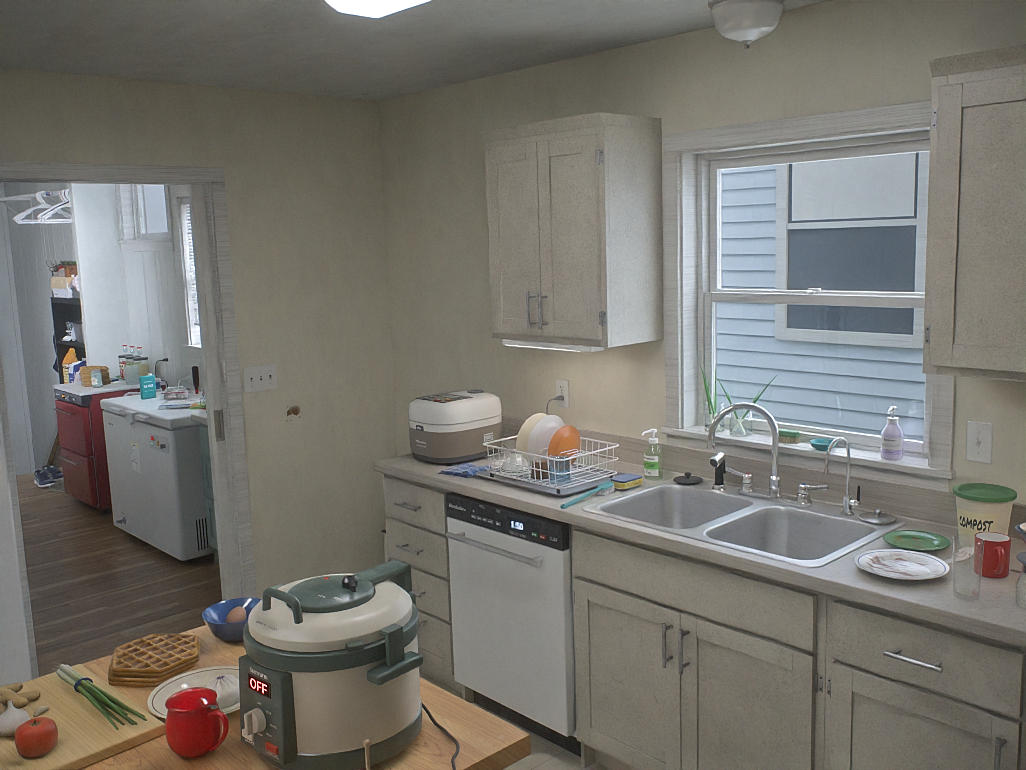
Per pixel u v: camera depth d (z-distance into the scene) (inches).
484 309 162.91
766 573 97.68
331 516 178.49
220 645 81.95
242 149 159.82
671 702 110.83
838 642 93.68
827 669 95.88
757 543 115.92
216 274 158.62
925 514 109.50
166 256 255.59
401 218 176.90
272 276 165.71
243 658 61.86
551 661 124.44
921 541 102.23
